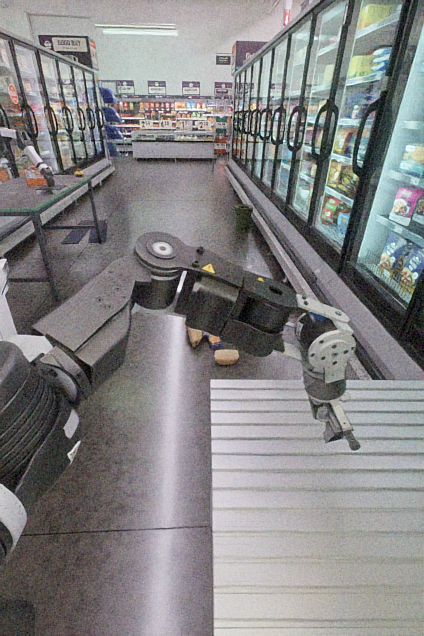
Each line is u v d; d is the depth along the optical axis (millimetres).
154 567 1144
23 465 208
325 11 2445
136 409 1750
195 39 11559
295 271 2795
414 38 1547
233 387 855
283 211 3650
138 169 9092
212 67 12025
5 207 2319
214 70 12077
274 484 631
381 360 1644
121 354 302
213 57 11863
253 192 5022
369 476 647
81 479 1413
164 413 1730
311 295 2429
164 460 1496
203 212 5205
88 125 6736
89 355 262
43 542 1206
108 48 11584
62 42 6845
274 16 11315
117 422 1675
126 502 1333
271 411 792
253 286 358
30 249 3742
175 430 1638
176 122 12823
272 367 2053
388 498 610
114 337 279
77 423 253
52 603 1058
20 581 1107
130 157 11536
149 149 10547
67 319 270
